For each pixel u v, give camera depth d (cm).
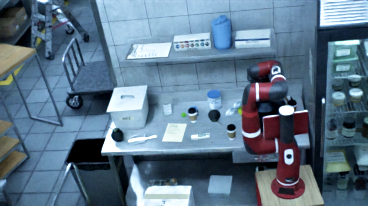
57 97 576.5
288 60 352.3
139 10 340.9
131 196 391.2
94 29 721.7
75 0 831.2
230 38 326.8
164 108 365.4
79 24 675.8
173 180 392.2
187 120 361.6
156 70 369.9
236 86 370.9
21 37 735.4
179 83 374.9
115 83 381.2
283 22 334.7
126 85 381.4
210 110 368.0
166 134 350.9
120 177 398.3
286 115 258.0
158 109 378.8
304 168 306.3
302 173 302.9
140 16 343.7
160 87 379.1
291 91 365.4
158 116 371.1
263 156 333.4
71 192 437.5
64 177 321.0
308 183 295.3
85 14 774.0
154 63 366.3
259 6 329.5
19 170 473.8
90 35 706.4
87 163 378.1
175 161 418.7
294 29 337.0
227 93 372.8
